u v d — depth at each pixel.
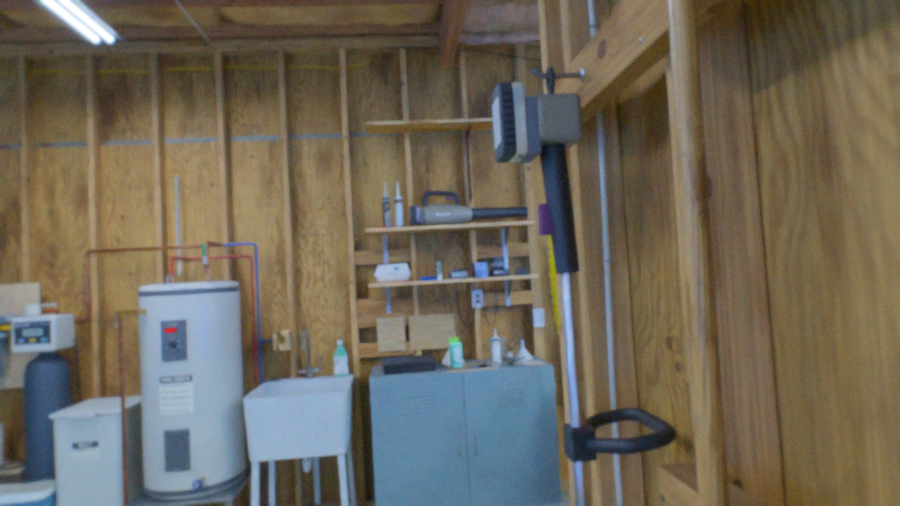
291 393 3.553
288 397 3.088
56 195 3.707
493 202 3.944
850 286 0.553
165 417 3.033
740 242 0.674
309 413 3.098
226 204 3.710
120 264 3.716
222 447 3.132
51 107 3.734
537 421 3.335
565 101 0.862
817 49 0.579
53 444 3.271
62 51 3.673
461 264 3.901
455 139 3.946
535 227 3.867
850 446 0.563
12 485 3.172
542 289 3.938
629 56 0.729
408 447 3.265
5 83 3.719
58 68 3.752
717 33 0.685
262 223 3.806
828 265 0.579
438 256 3.891
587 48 0.879
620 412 0.948
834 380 0.579
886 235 0.509
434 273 3.883
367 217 3.866
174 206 3.765
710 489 0.520
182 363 3.052
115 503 3.127
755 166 0.680
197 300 3.100
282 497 3.719
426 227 3.534
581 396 0.868
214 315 3.153
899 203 0.494
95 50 3.691
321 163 3.860
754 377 0.666
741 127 0.682
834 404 0.581
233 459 3.190
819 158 0.584
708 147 0.677
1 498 2.985
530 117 0.859
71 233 3.701
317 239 3.830
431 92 3.950
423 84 3.949
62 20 2.725
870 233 0.526
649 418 0.883
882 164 0.510
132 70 3.791
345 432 3.133
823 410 0.597
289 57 3.882
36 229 3.685
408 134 3.830
